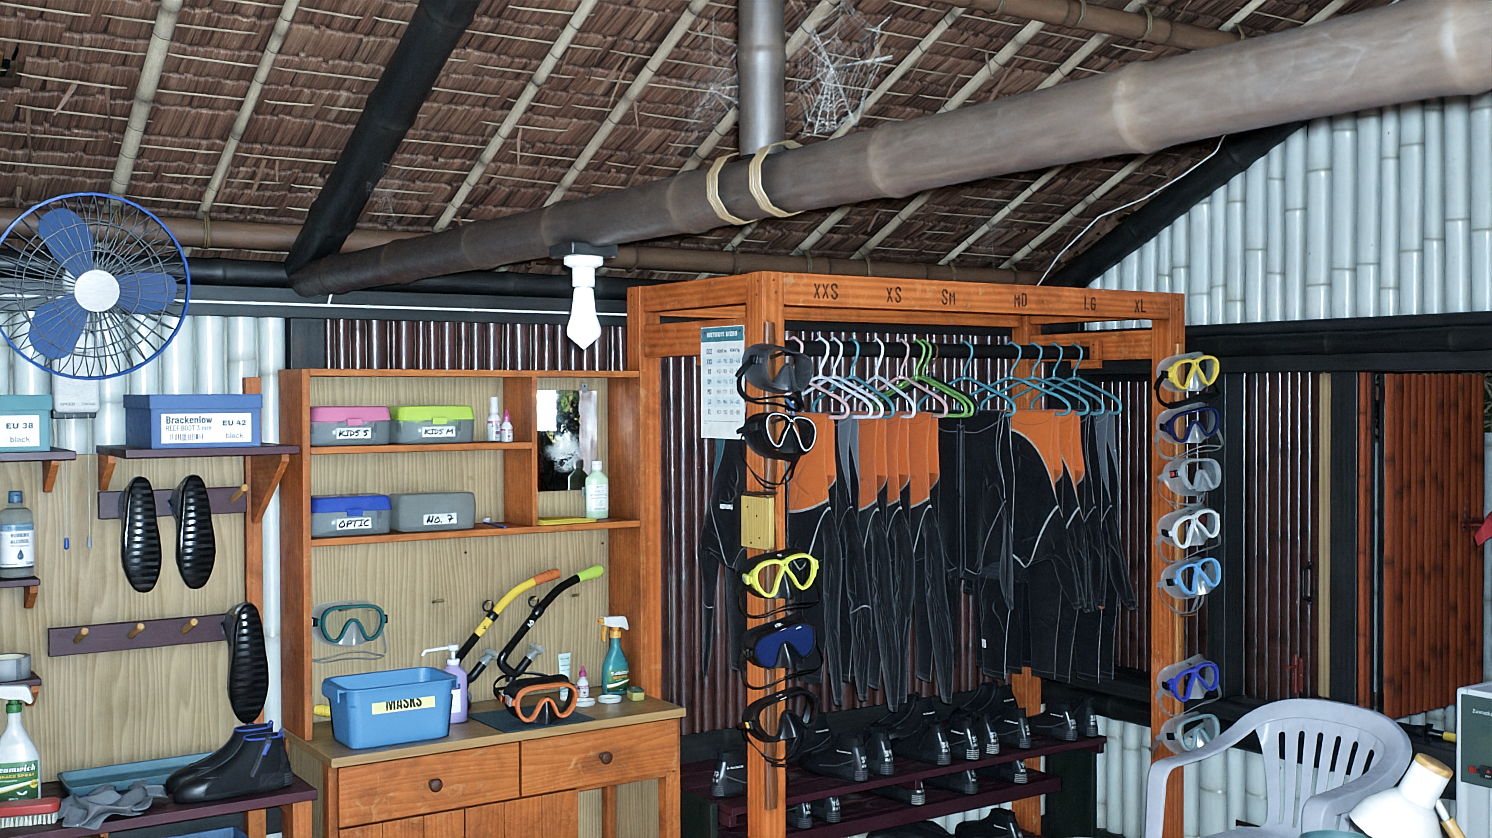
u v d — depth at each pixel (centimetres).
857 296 388.6
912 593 420.2
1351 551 436.2
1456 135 409.0
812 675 417.8
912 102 418.3
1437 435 452.8
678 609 450.0
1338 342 433.8
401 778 357.7
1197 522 453.0
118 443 359.6
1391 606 438.7
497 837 372.1
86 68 317.7
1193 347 477.8
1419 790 238.0
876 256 503.7
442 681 364.5
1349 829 438.9
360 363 392.9
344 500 372.7
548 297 423.1
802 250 480.2
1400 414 440.1
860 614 407.7
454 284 408.7
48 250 352.7
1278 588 470.4
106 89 325.7
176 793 330.9
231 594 372.2
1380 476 438.9
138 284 330.1
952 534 459.6
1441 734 415.9
